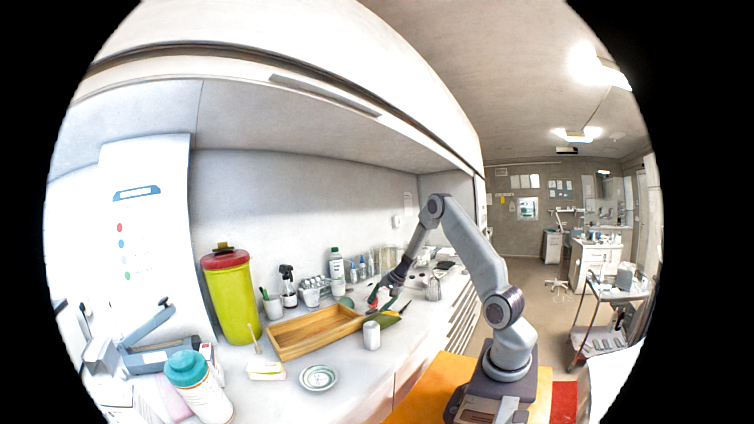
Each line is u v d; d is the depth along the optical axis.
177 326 0.391
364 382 0.373
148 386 0.172
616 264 0.769
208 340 0.463
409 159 1.180
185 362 0.197
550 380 0.248
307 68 0.295
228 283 0.482
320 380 0.376
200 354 0.244
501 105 1.472
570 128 1.276
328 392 0.344
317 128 0.636
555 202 2.877
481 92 1.334
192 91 0.252
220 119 0.420
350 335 0.587
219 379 0.301
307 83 0.285
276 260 0.835
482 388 0.234
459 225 0.402
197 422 0.163
